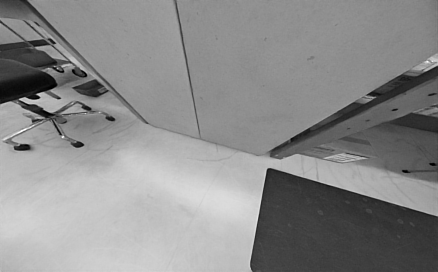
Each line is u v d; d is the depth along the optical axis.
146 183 0.638
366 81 0.216
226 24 0.204
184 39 0.248
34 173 0.648
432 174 0.747
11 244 0.464
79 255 0.453
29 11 0.329
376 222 0.556
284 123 0.389
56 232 0.493
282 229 0.524
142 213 0.549
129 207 0.562
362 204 0.606
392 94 0.248
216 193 0.619
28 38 2.002
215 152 0.788
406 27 0.151
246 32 0.206
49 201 0.565
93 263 0.441
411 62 0.177
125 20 0.250
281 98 0.305
